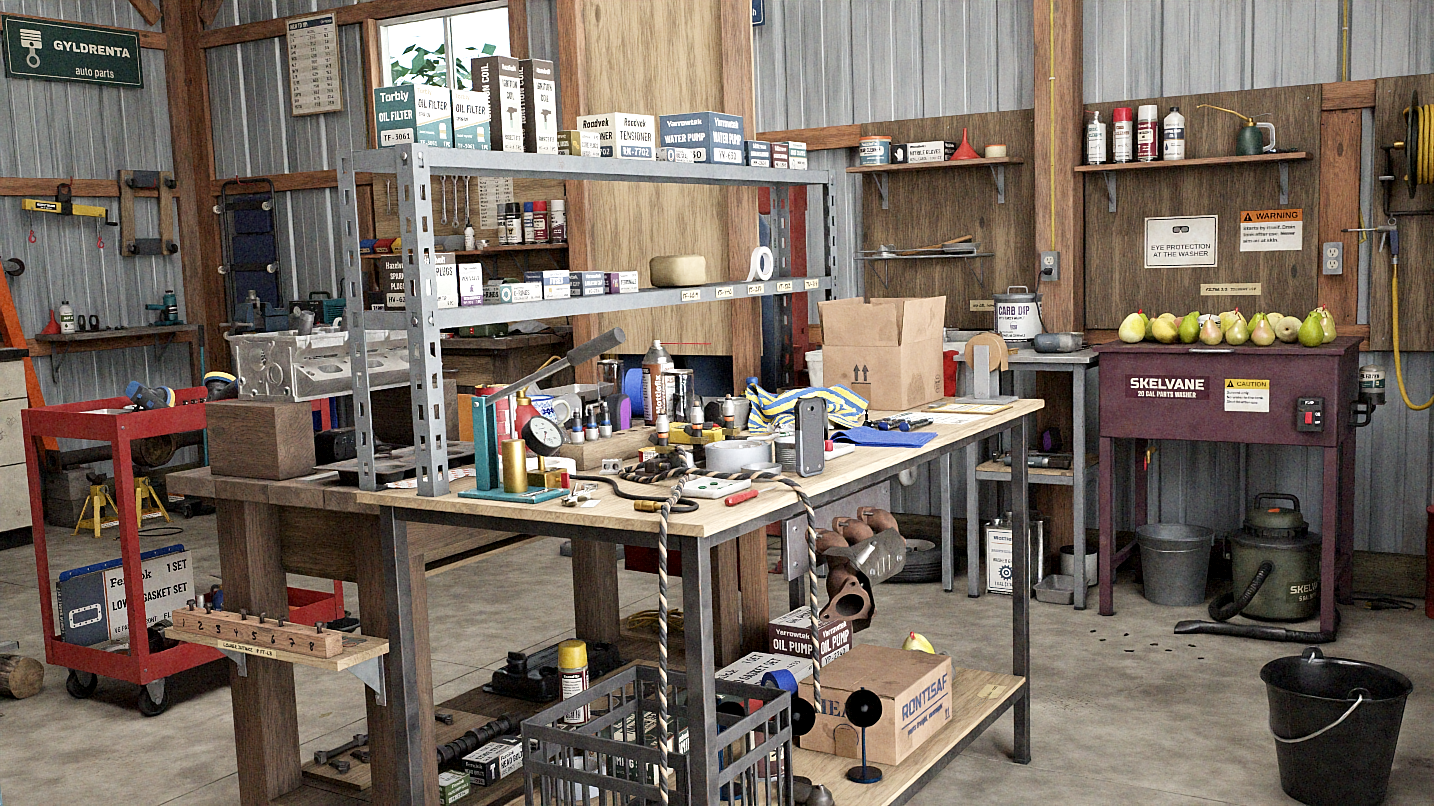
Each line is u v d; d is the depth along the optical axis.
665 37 3.446
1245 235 4.590
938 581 4.918
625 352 3.639
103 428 3.621
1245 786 3.021
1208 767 3.135
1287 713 2.897
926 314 3.079
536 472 2.166
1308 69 4.472
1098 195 4.837
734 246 3.371
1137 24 4.741
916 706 2.725
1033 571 4.647
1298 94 4.448
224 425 2.542
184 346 7.509
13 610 4.986
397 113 2.136
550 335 5.881
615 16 3.519
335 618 4.266
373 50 6.605
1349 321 4.465
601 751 2.101
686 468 2.132
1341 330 4.481
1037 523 4.725
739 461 2.234
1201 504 4.832
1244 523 4.324
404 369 2.697
